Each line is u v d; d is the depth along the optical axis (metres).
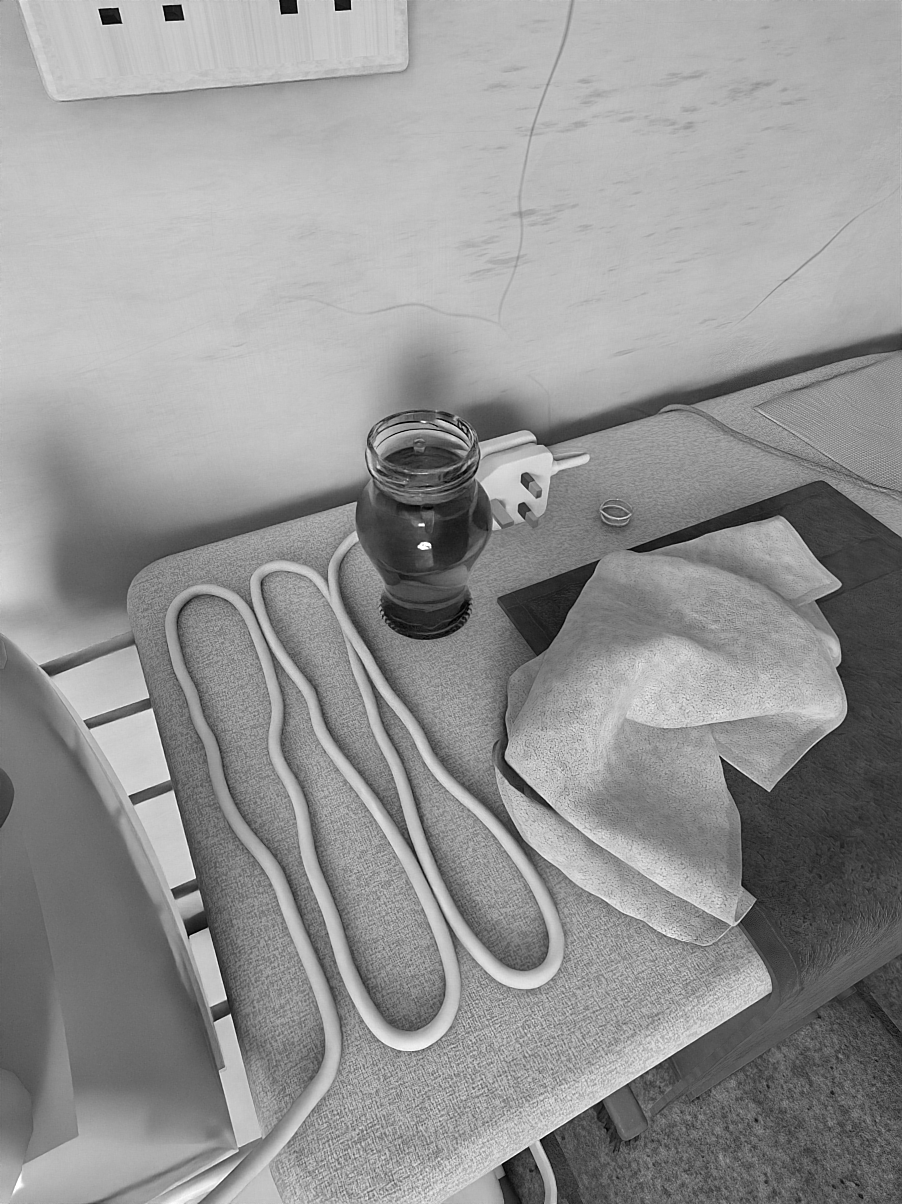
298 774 0.331
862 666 0.374
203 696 0.360
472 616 0.399
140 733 0.574
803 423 0.531
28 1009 0.213
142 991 0.234
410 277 0.420
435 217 0.403
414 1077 0.252
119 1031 0.216
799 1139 0.948
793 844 0.307
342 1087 0.250
